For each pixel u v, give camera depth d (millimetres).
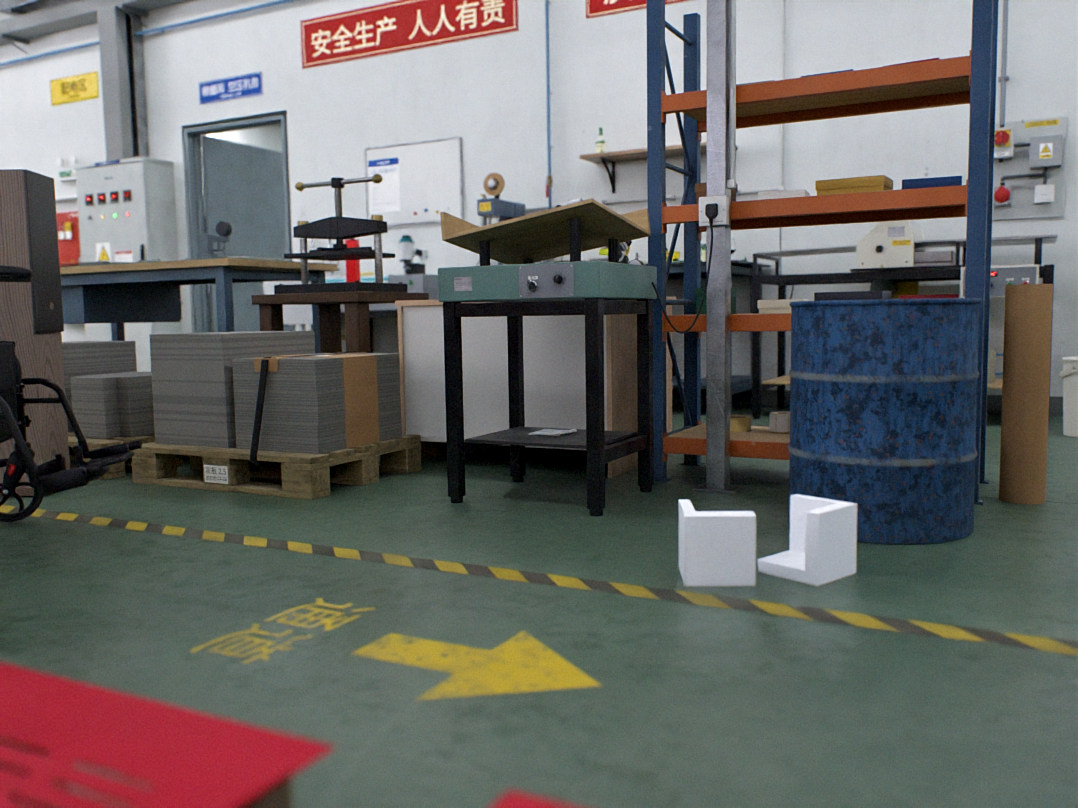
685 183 3350
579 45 5816
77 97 7961
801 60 5214
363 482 3124
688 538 1905
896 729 1248
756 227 3253
